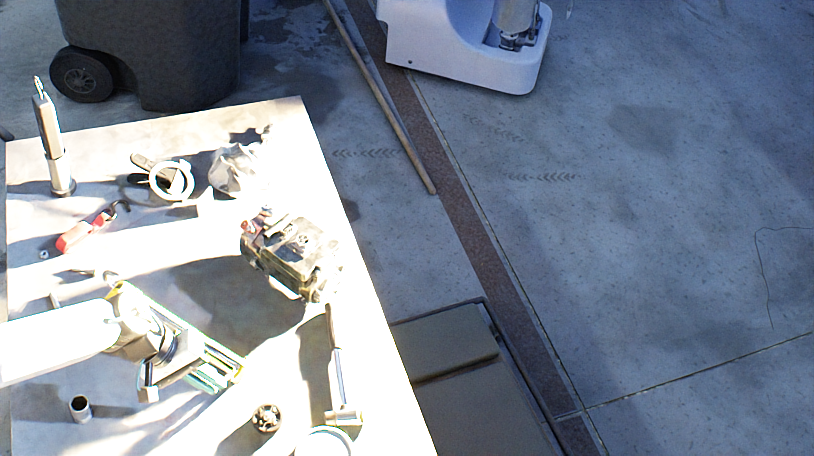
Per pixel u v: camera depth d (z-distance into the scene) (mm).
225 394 1568
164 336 1388
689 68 3662
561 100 3482
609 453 2315
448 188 3098
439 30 3410
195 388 1575
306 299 1691
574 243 2912
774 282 2784
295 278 1658
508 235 2935
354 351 1653
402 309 2690
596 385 2486
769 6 4044
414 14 3410
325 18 3851
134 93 3426
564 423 2388
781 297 2736
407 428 1527
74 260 1791
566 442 2259
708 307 2707
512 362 2546
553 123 3376
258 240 1739
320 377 1605
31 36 3676
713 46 3787
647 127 3370
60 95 3397
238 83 3444
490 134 3320
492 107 3439
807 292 2751
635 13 3961
